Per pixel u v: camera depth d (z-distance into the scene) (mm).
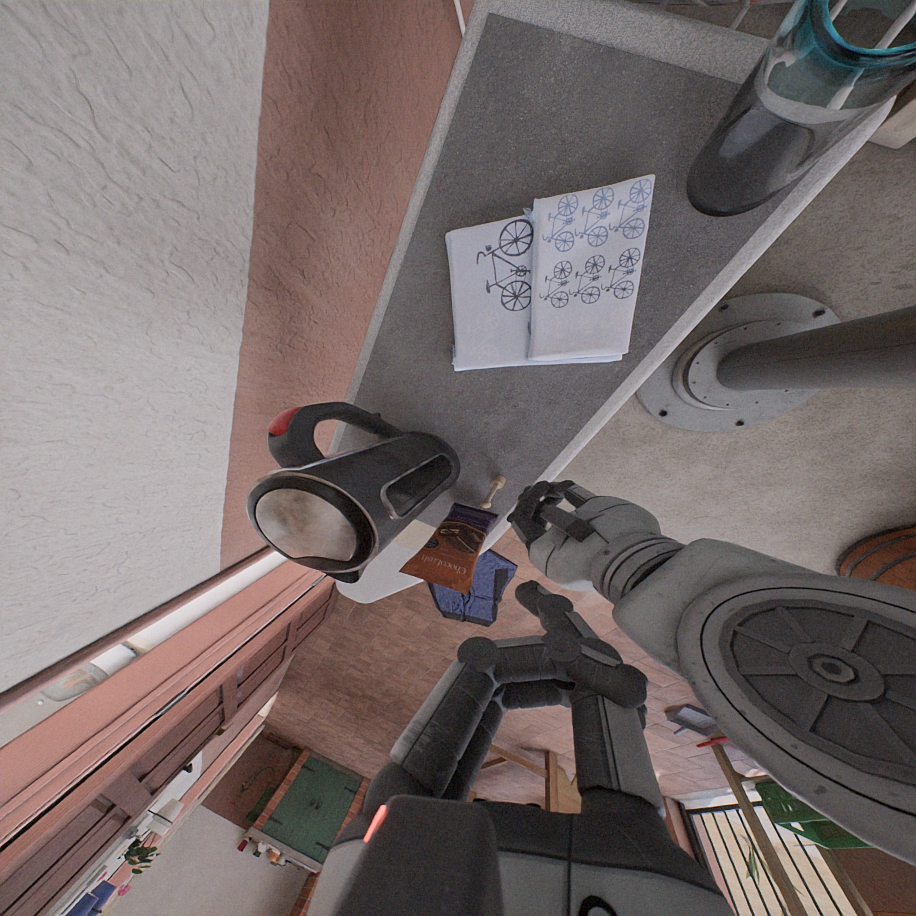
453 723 92
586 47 231
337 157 423
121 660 1233
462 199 293
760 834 1454
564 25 230
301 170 395
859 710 62
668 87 230
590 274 284
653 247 273
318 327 587
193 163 309
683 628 96
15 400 307
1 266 253
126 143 267
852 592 77
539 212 268
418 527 514
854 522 1077
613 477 1232
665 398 1012
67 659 563
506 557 1584
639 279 275
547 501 291
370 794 78
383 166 491
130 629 652
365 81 394
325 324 598
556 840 63
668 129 239
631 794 76
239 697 1529
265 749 4296
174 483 531
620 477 1224
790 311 835
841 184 739
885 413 916
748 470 1089
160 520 555
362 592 648
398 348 378
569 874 57
